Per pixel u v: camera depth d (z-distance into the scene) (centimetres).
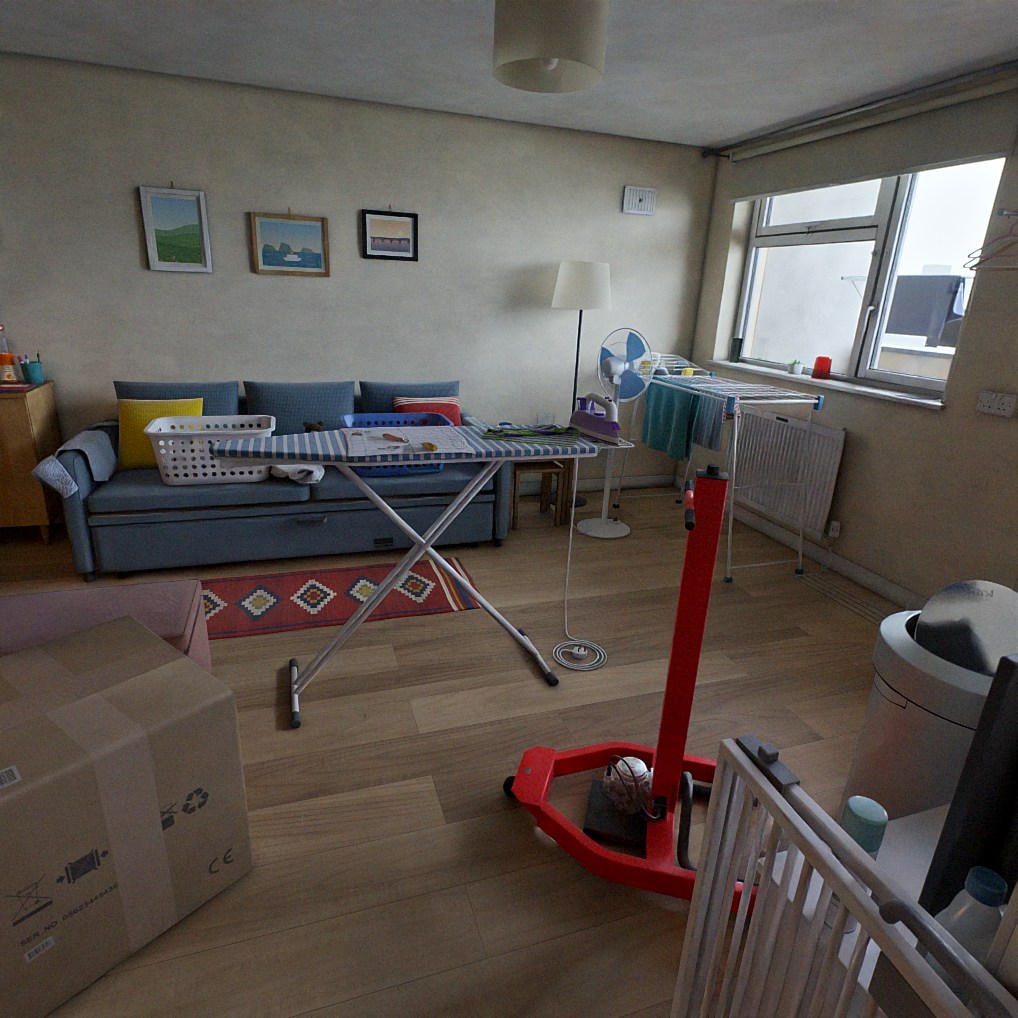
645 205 413.8
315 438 202.8
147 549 296.9
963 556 282.0
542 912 149.6
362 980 133.2
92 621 187.2
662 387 376.9
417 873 158.0
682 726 160.4
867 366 340.5
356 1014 127.0
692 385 344.9
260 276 357.9
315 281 367.6
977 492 274.5
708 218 432.3
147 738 126.3
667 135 389.5
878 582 323.1
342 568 322.5
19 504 319.8
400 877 156.7
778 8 214.0
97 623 186.1
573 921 147.8
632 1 214.0
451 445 202.0
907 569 308.5
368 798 180.3
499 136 374.1
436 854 163.5
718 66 270.0
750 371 399.1
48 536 333.9
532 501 440.7
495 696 228.0
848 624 291.7
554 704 225.2
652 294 437.0
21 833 111.9
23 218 316.6
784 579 335.8
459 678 237.5
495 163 378.2
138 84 314.2
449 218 379.8
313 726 208.3
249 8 234.3
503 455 199.5
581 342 431.7
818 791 190.9
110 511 287.4
